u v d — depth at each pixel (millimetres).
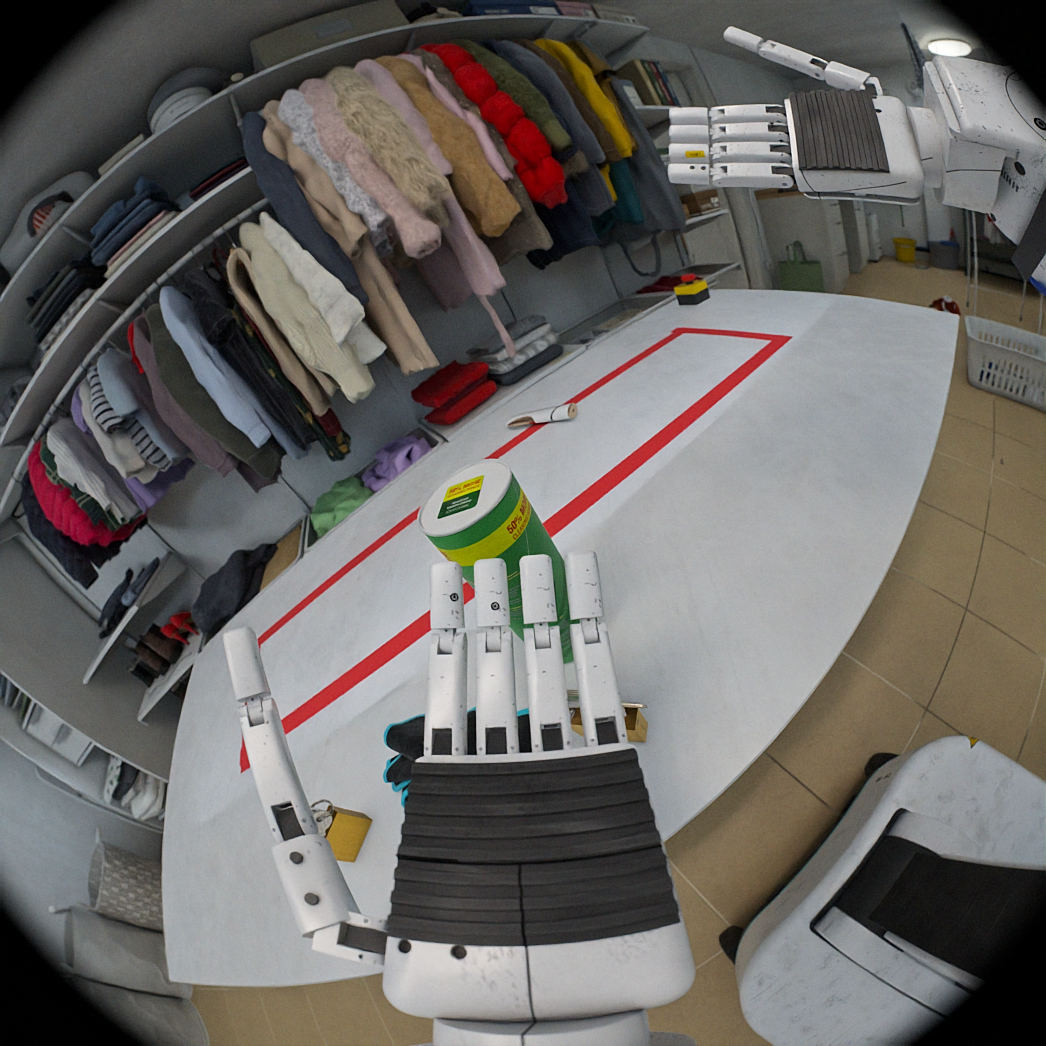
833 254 1683
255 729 92
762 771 585
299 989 341
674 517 359
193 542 1131
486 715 119
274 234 559
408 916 51
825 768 509
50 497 437
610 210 1128
